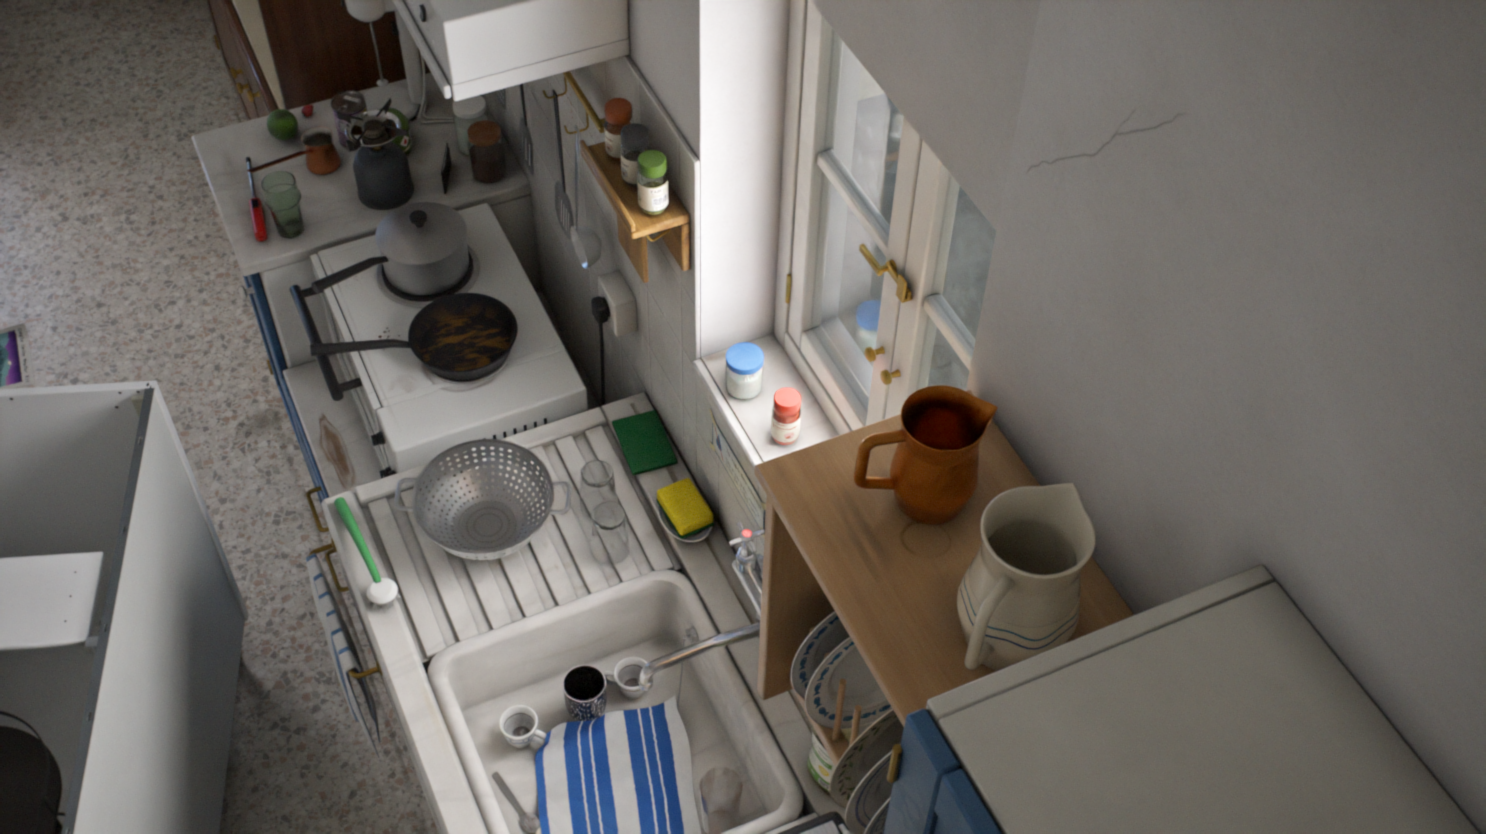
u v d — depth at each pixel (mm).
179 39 5106
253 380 4199
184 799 3073
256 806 3435
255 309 3790
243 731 3548
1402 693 1191
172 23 5158
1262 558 1305
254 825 3407
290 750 3520
